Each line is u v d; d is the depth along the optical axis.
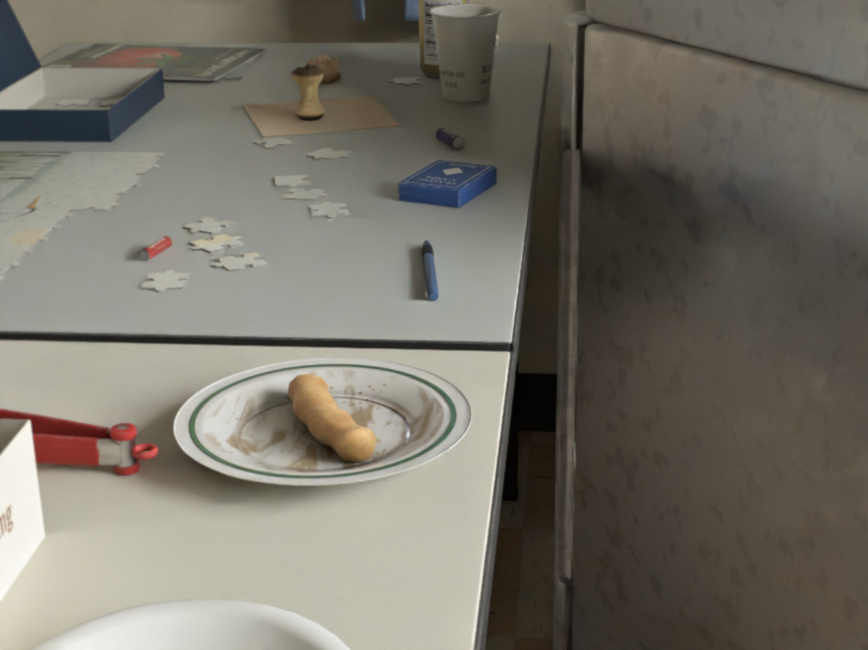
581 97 1.601
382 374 0.995
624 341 1.593
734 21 1.353
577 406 1.707
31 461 0.809
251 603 0.718
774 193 1.327
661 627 1.635
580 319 1.665
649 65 1.458
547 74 1.999
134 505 0.864
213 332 1.120
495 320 1.133
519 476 2.479
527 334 2.587
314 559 0.803
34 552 0.815
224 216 1.399
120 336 1.122
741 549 1.474
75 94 1.896
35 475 0.815
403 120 1.749
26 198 1.461
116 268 1.263
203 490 0.880
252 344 1.113
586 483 1.722
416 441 0.907
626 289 1.570
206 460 0.876
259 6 2.420
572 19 1.578
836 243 1.267
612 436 1.651
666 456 1.562
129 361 1.069
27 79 1.838
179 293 1.202
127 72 1.879
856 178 1.231
